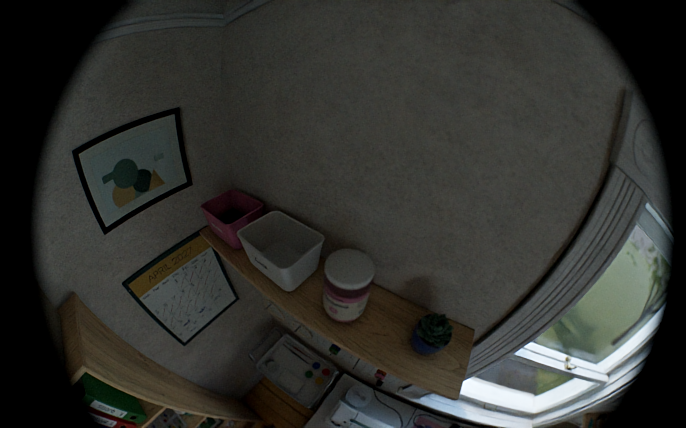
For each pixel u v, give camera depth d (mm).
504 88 193
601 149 130
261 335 1303
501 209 284
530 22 105
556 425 386
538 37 113
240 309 1014
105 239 301
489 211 298
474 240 337
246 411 1066
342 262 383
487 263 341
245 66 397
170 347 596
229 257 540
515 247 295
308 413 1303
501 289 345
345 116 352
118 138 259
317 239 517
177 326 623
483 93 215
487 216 304
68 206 160
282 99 400
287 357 1106
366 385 1030
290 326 1185
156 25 168
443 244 377
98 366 136
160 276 520
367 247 489
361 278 357
